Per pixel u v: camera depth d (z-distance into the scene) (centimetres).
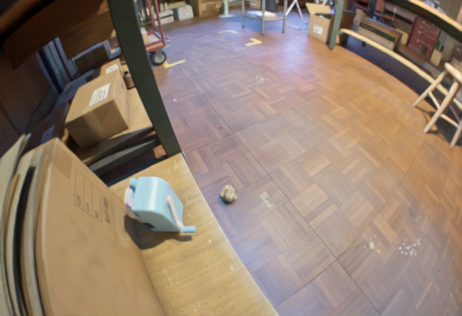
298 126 81.4
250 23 210.8
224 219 55.9
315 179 64.1
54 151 15.1
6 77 27.8
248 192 61.8
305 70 117.4
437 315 20.6
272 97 95.6
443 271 31.9
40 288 5.8
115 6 16.8
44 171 12.4
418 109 95.2
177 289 25.6
